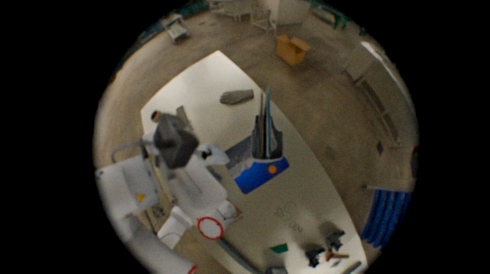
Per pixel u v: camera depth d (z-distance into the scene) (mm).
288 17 1302
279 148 397
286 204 598
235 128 666
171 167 114
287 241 557
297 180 618
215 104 694
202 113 685
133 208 75
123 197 64
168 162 112
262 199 604
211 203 146
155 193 108
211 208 148
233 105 690
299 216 584
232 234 569
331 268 483
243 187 613
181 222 343
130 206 71
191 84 729
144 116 700
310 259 463
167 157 113
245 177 622
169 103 708
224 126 669
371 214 1063
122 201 62
